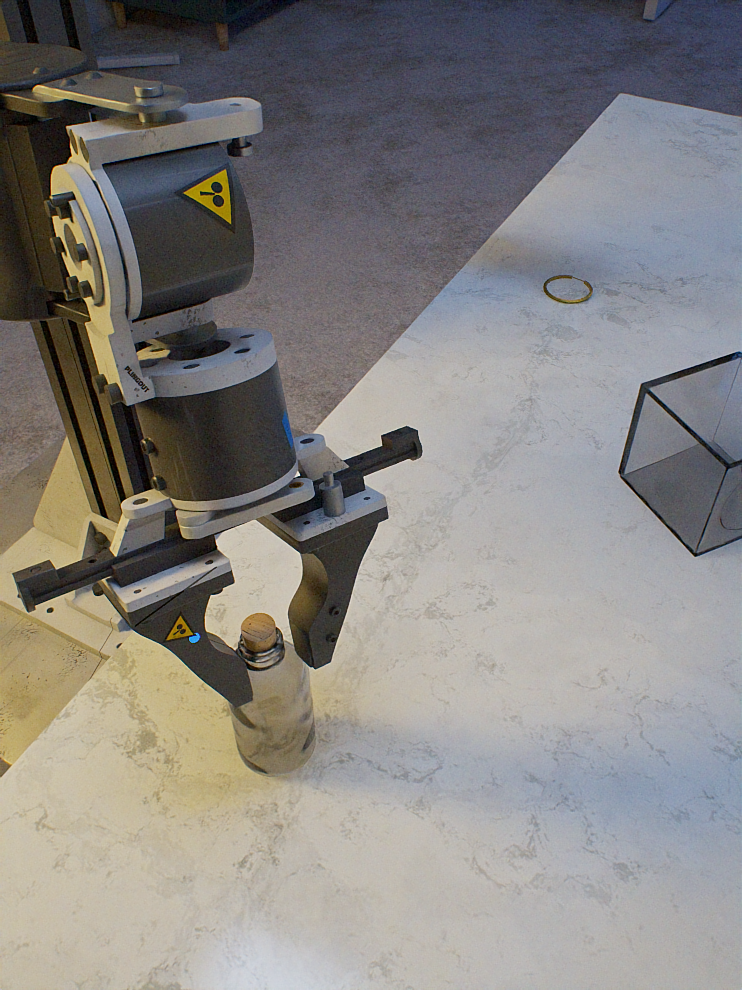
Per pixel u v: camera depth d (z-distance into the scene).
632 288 0.755
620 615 0.523
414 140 2.549
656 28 3.133
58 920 0.408
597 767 0.458
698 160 0.912
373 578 0.543
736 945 0.399
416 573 0.546
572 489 0.594
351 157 2.480
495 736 0.470
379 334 1.917
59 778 0.456
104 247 0.291
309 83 2.829
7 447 1.682
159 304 0.315
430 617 0.523
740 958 0.395
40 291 0.357
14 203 0.337
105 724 0.477
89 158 0.290
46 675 0.783
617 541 0.562
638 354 0.693
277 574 0.546
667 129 0.961
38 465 0.964
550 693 0.488
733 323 0.720
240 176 2.409
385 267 2.097
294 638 0.416
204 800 0.447
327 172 2.421
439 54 2.985
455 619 0.522
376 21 3.200
